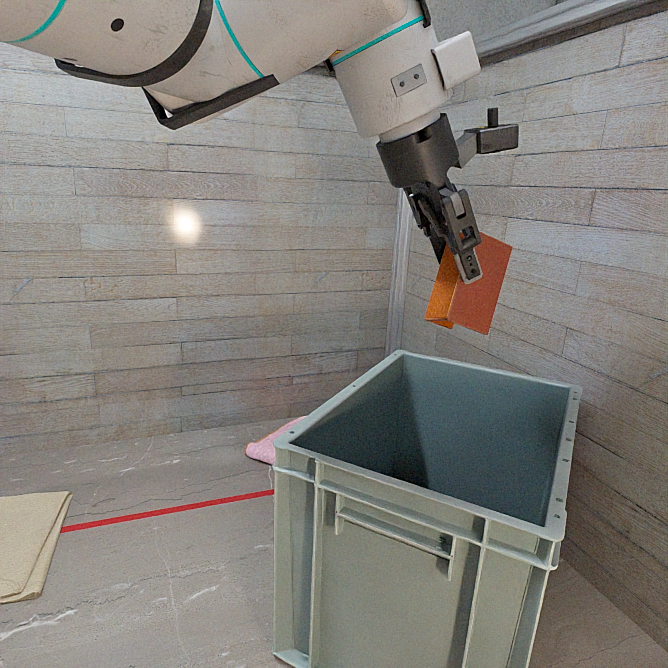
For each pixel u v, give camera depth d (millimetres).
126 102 950
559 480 498
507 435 804
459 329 1063
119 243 1018
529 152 843
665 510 660
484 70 934
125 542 825
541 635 688
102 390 1093
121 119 955
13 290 974
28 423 1057
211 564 787
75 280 1009
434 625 515
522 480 808
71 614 687
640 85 653
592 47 716
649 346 666
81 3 240
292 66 382
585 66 729
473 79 965
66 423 1085
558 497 470
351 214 1184
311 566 580
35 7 227
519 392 781
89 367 1068
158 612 696
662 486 662
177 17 290
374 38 417
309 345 1246
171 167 1012
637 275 675
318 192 1139
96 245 1004
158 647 644
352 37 364
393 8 343
